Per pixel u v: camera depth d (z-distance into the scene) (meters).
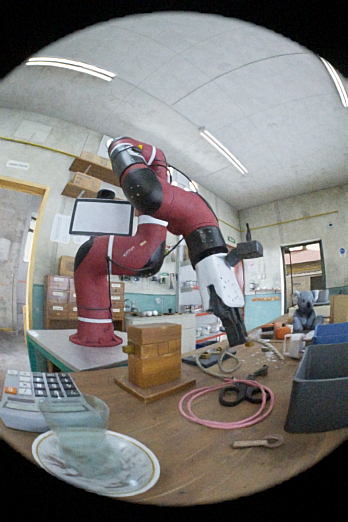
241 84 1.297
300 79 0.918
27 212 3.707
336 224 2.798
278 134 1.976
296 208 3.491
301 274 6.844
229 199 4.062
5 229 3.249
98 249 0.577
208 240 0.379
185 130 2.163
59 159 1.692
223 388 0.270
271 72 0.995
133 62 1.047
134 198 0.370
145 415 0.199
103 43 0.672
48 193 1.610
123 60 0.996
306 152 2.167
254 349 0.532
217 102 1.635
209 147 2.486
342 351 0.188
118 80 1.276
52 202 1.643
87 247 0.580
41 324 1.422
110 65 1.033
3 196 3.175
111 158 0.503
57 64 0.722
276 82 1.119
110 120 1.898
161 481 0.067
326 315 0.880
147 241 0.625
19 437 0.060
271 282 3.743
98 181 1.796
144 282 2.357
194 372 0.381
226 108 1.712
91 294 0.610
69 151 1.780
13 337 2.619
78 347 0.517
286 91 1.200
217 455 0.108
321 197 3.056
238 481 0.055
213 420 0.185
